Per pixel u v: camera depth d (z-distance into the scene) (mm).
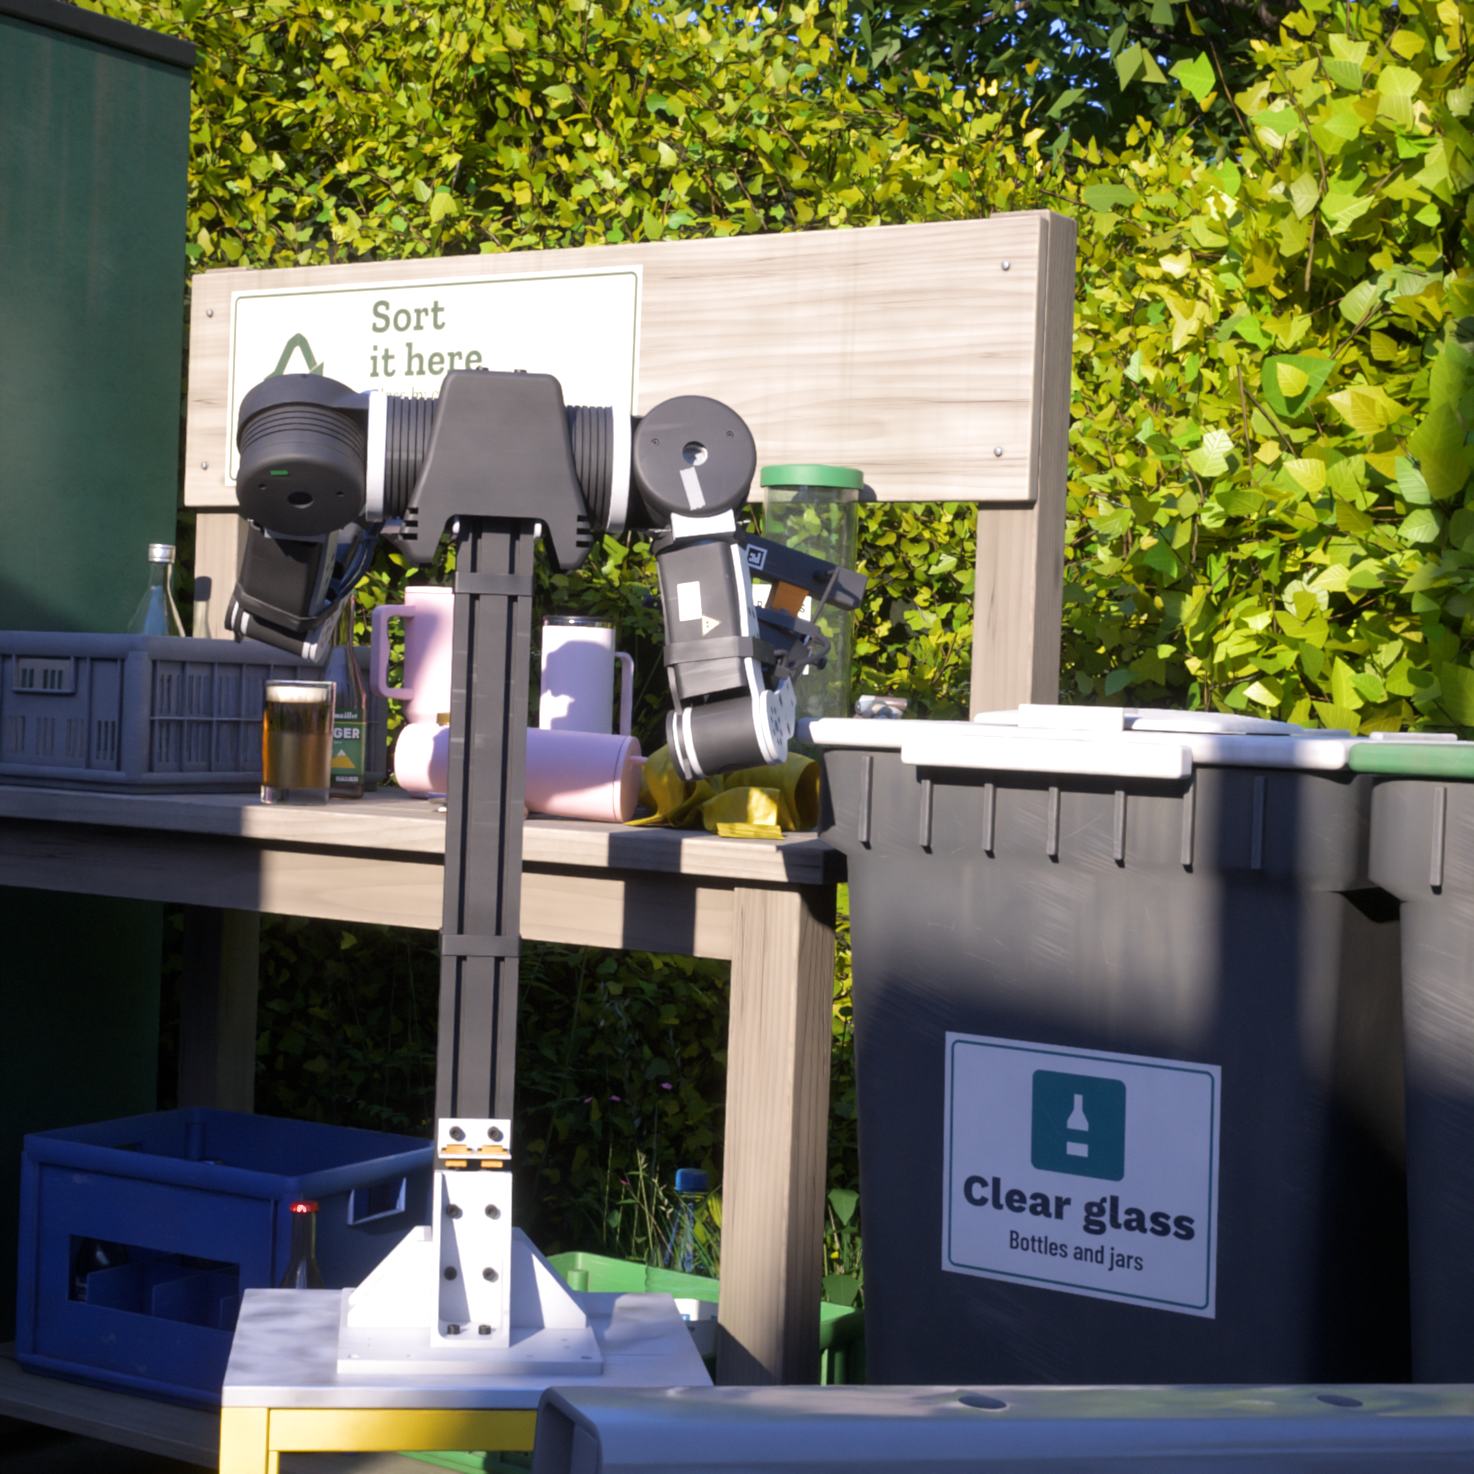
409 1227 3035
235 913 3378
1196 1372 2105
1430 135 3263
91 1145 2995
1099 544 3666
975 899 2179
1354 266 3419
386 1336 2089
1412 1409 724
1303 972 2042
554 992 3911
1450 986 1937
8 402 3278
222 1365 2900
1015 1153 2176
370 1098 4224
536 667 3852
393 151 4276
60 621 3364
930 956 2205
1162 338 3727
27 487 3309
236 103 4144
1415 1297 1981
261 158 4166
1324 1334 2103
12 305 3276
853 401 2842
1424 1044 1953
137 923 3498
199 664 2913
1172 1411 695
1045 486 2762
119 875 2857
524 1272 2133
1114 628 3353
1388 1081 2182
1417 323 3583
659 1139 3947
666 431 2119
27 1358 3032
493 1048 2134
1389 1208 2214
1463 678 2893
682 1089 3918
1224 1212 2083
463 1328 2100
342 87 4220
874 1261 2257
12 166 3267
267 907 2743
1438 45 3356
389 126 4233
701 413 2127
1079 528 3832
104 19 3371
